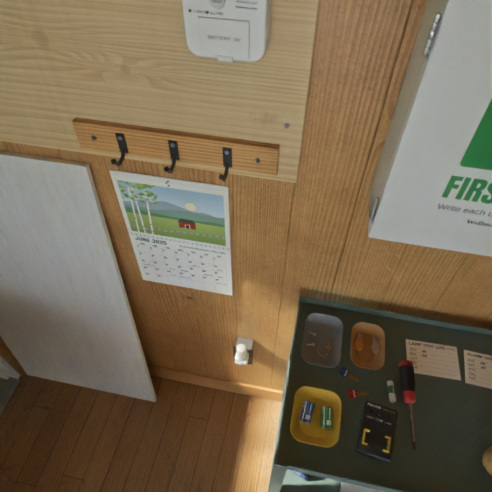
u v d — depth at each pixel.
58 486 1.656
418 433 0.977
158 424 1.803
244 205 0.997
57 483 1.663
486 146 0.617
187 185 0.979
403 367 1.045
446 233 0.761
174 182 0.980
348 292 1.173
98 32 0.725
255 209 1.000
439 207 0.719
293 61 0.694
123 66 0.764
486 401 1.024
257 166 0.855
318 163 0.862
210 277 1.242
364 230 0.980
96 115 0.860
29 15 0.726
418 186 0.695
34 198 1.095
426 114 0.599
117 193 1.048
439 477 0.921
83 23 0.718
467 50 0.525
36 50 0.775
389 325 1.150
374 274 1.092
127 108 0.832
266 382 1.761
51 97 0.849
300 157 0.860
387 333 1.135
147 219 1.100
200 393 1.886
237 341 1.491
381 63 0.687
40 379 1.922
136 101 0.815
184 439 1.766
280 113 0.772
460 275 1.030
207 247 1.138
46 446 1.746
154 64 0.749
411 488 0.908
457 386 1.046
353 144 0.812
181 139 0.842
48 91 0.839
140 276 1.330
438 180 0.679
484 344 1.116
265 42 0.639
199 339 1.583
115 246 1.233
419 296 1.123
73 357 1.709
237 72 0.729
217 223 1.057
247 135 0.823
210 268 1.208
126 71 0.770
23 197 1.100
